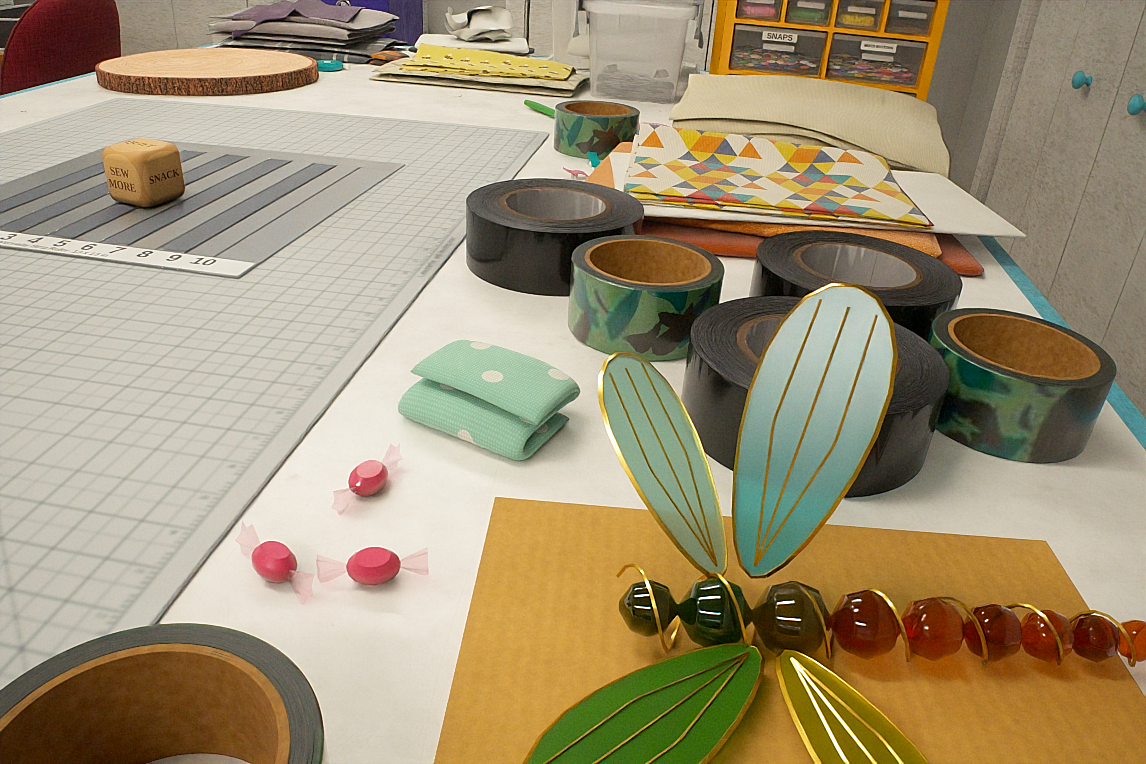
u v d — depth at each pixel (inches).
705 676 11.15
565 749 10.12
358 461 16.08
